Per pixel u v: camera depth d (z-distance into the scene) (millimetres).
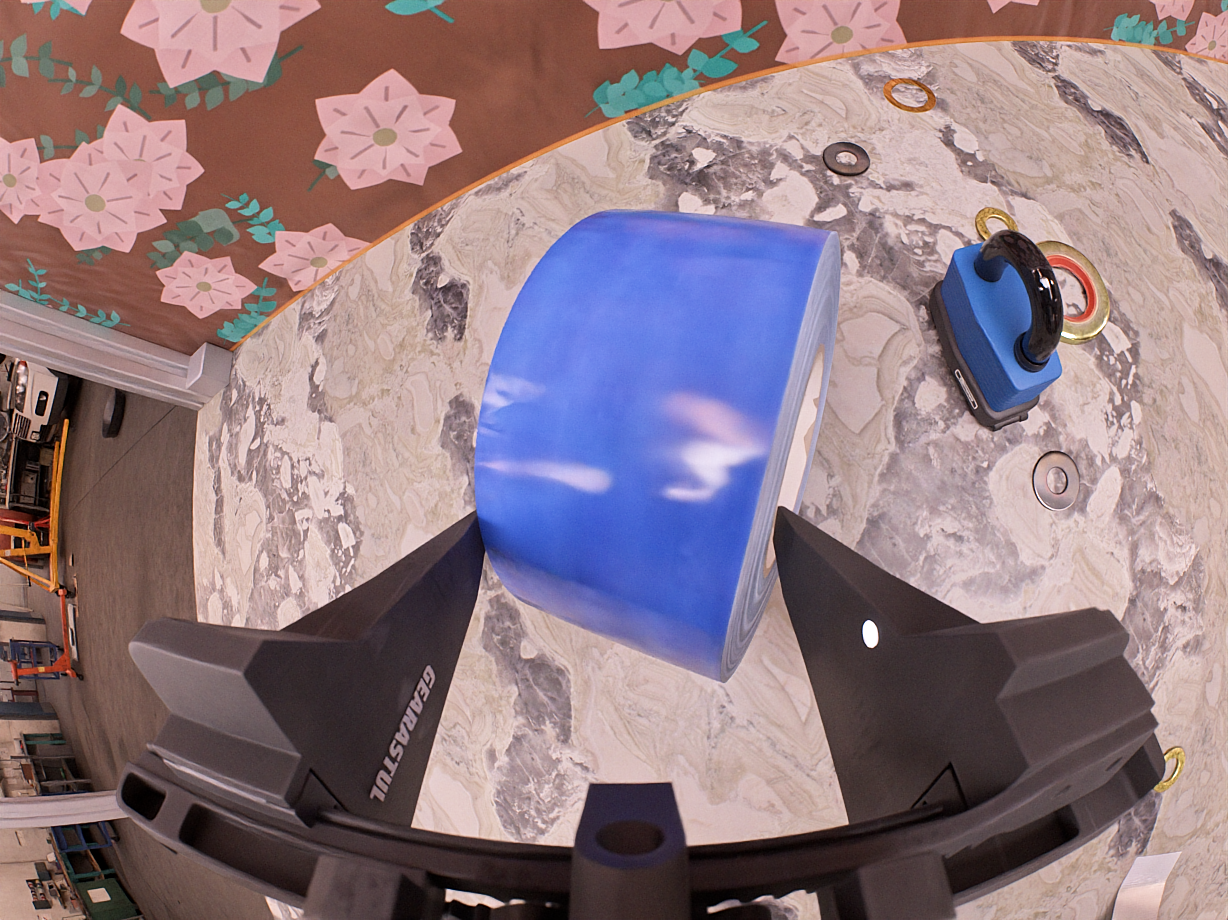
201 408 434
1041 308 112
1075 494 156
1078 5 127
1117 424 151
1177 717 109
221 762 50
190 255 281
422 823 251
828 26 204
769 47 223
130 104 144
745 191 238
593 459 102
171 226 246
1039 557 161
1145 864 90
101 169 170
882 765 71
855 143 216
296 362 361
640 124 271
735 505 90
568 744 226
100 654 2515
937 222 197
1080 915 100
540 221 285
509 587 138
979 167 190
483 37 200
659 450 96
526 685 240
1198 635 113
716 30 212
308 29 161
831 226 218
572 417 103
